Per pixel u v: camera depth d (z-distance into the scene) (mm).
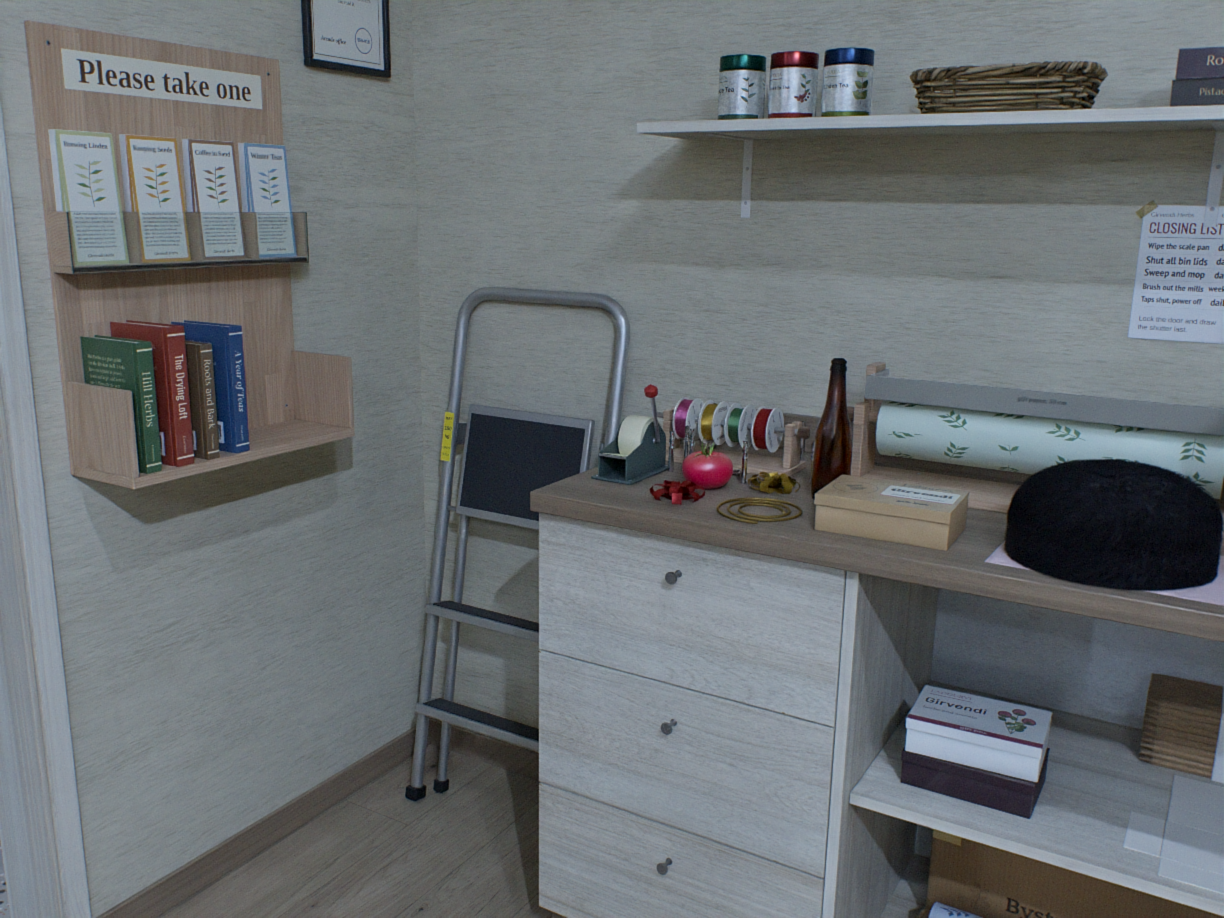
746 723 1650
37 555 1764
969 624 1954
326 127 2192
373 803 2480
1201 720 1664
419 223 2461
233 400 1878
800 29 1926
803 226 1993
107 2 1754
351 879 2201
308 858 2269
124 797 1987
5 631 1800
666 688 1715
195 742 2113
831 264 1979
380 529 2496
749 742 1654
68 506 1813
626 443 1855
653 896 1811
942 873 1856
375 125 2310
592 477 1832
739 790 1680
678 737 1721
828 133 1829
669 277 2157
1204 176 1649
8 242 1656
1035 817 1562
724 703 1664
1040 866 1760
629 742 1775
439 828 2385
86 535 1849
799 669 1585
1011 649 1923
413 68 2386
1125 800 1610
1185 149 1655
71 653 1855
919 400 1711
